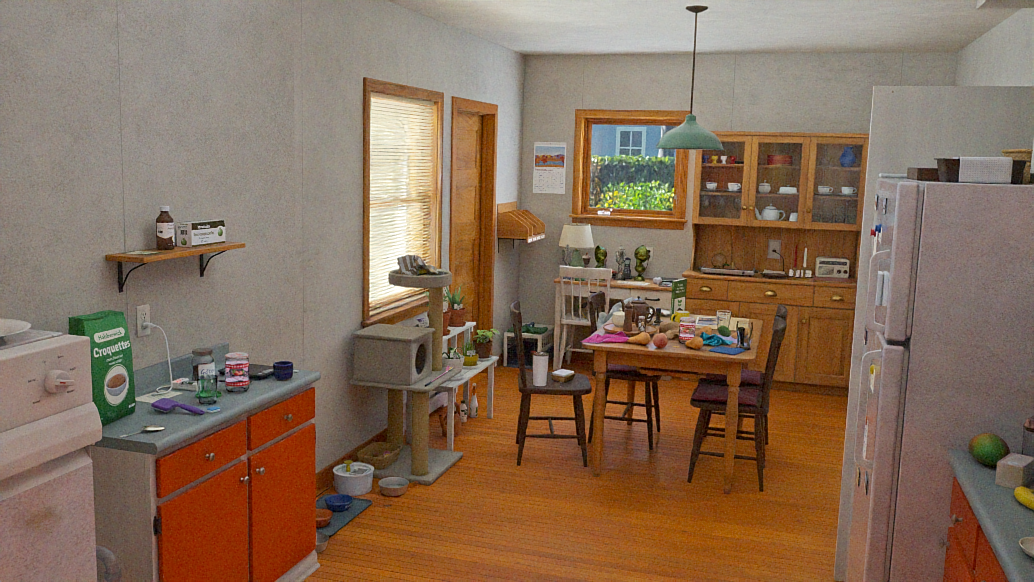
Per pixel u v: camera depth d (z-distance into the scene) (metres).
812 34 5.960
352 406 4.999
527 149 7.745
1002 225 2.624
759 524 4.389
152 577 2.825
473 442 5.517
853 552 3.280
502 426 5.858
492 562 3.903
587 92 7.531
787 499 4.723
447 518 4.359
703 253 7.386
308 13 4.281
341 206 4.722
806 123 7.056
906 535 2.813
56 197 2.894
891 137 3.514
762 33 5.976
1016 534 2.096
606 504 4.589
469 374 5.551
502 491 4.728
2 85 2.670
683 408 6.395
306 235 4.401
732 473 4.760
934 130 3.467
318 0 4.360
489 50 6.775
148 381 3.345
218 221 3.542
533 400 6.499
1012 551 2.001
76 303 3.005
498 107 7.067
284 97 4.131
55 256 2.906
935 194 2.666
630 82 7.416
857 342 3.648
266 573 3.425
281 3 4.055
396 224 5.483
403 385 4.769
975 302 2.671
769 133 6.835
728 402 4.705
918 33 5.787
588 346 4.816
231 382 3.326
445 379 4.941
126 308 3.235
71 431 1.494
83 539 1.565
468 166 6.776
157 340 3.406
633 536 4.211
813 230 7.111
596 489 4.792
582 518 4.403
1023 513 2.225
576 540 4.149
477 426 5.844
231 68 3.733
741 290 6.917
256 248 3.996
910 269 2.714
